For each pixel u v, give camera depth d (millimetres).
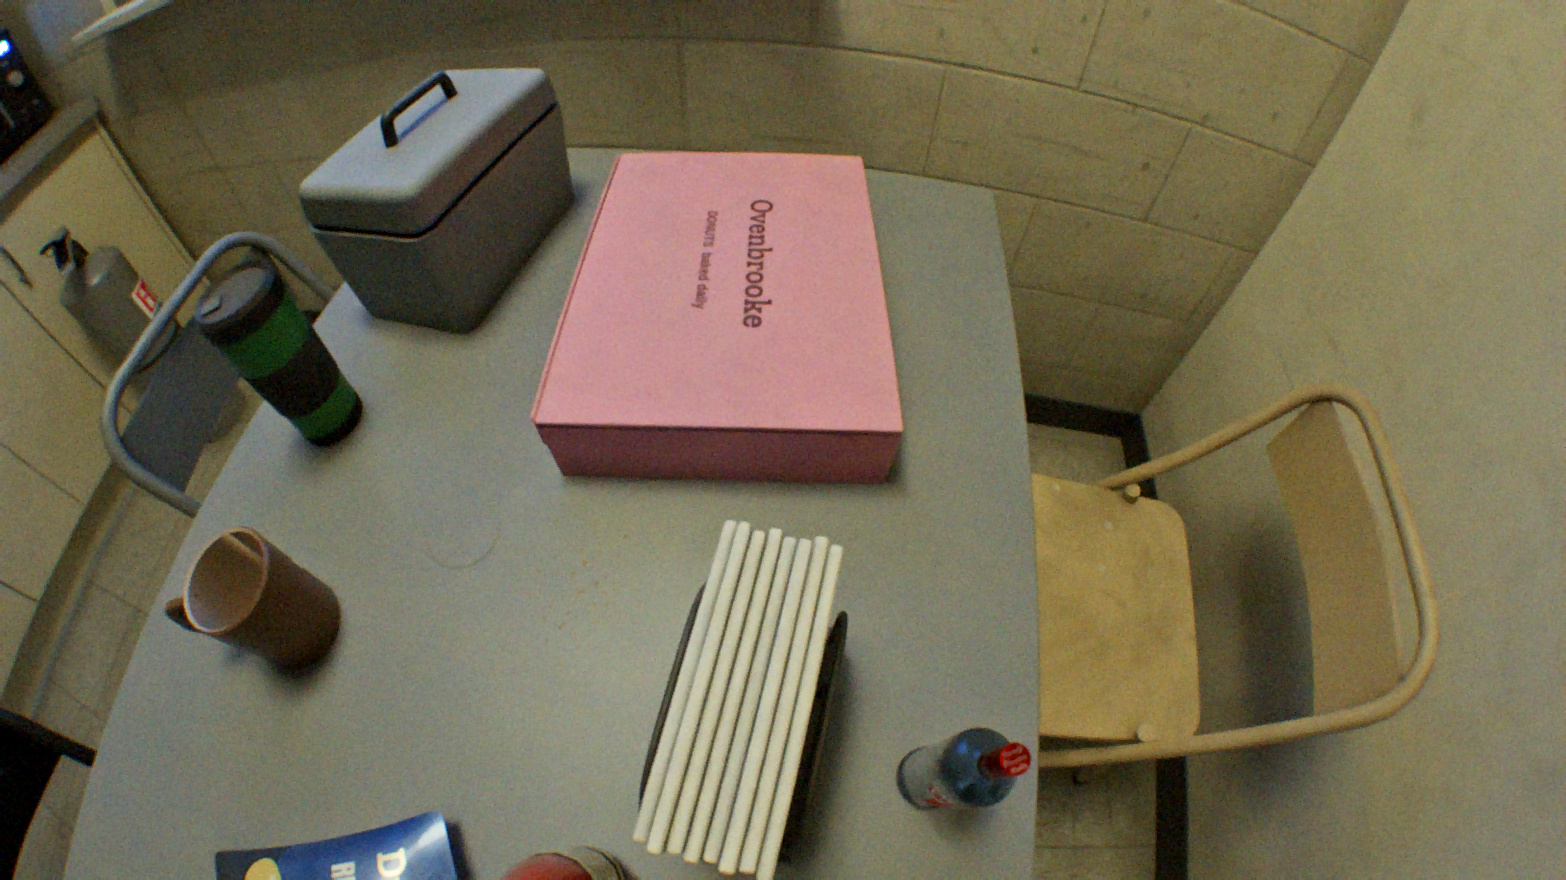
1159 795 939
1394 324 573
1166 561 741
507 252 579
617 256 512
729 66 833
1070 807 953
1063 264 1029
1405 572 521
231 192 1127
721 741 238
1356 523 481
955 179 935
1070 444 1392
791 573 277
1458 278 457
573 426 421
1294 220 785
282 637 342
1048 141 838
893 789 355
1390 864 412
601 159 734
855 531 455
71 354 982
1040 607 710
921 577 435
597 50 829
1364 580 453
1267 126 699
